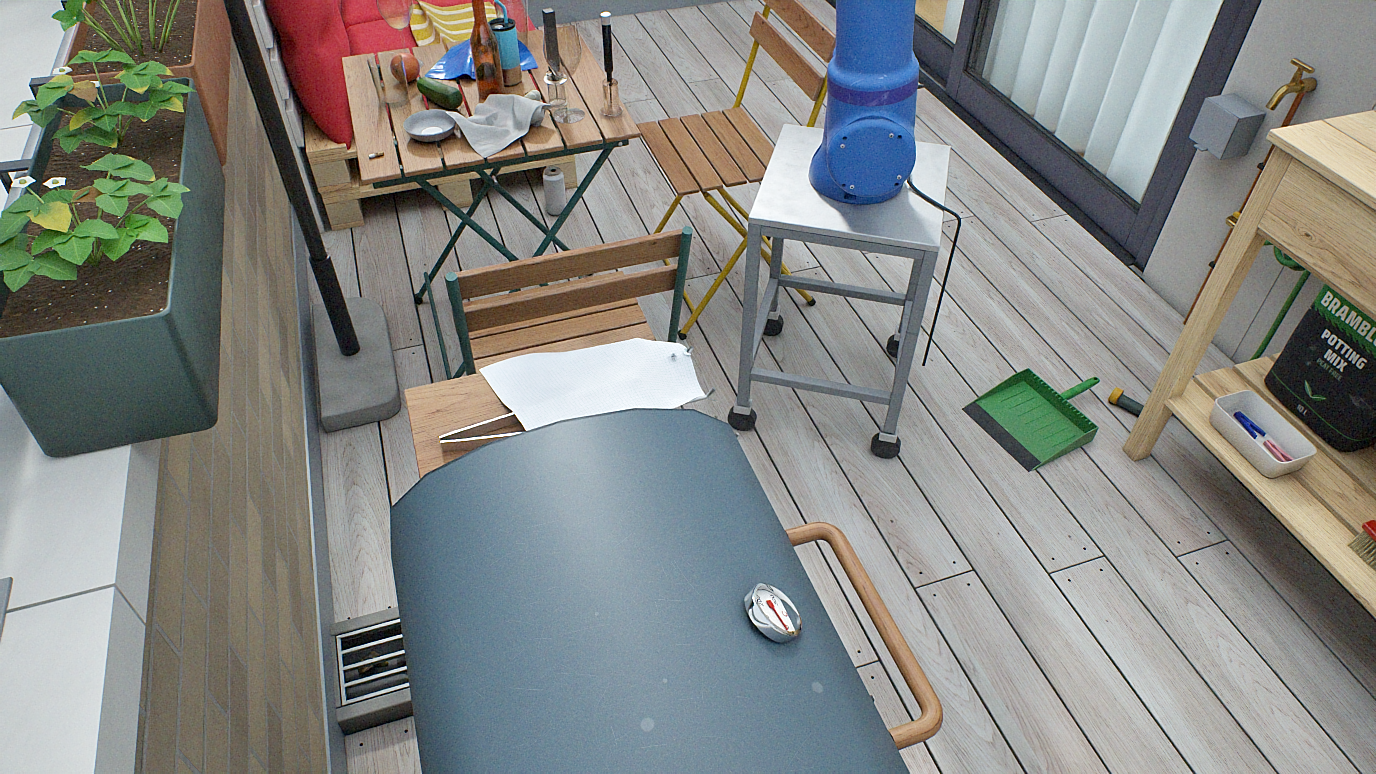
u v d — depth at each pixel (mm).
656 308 2622
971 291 2684
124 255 914
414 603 902
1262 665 1829
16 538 818
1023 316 2606
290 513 1753
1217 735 1725
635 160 3199
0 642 743
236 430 1493
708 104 3492
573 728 753
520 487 933
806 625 861
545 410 1203
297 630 1583
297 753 1390
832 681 819
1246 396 2004
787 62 2230
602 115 1971
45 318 837
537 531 893
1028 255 2813
